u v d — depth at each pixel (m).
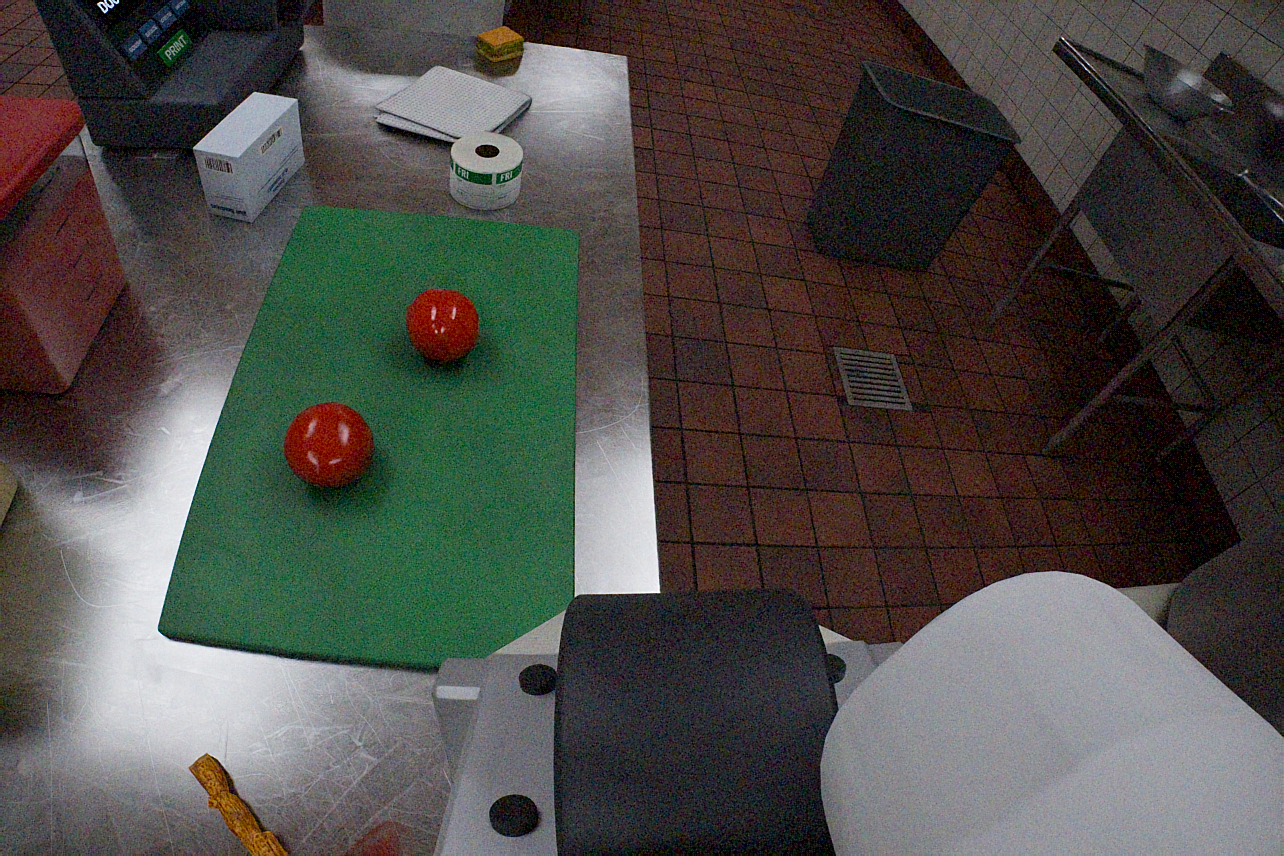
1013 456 1.966
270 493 0.478
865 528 1.696
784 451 1.791
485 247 0.684
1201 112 1.705
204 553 0.437
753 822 0.067
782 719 0.072
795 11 3.908
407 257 0.654
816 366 2.007
